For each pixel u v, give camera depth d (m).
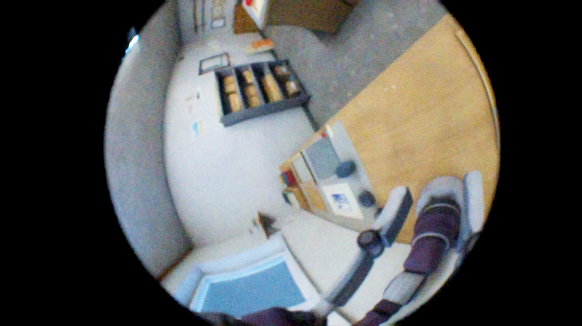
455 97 0.092
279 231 1.003
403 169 0.268
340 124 0.438
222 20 1.796
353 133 0.400
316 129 2.076
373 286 0.171
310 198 0.989
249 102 1.674
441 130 0.149
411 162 0.242
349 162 0.433
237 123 1.651
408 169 0.253
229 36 2.164
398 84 0.211
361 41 0.857
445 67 0.086
